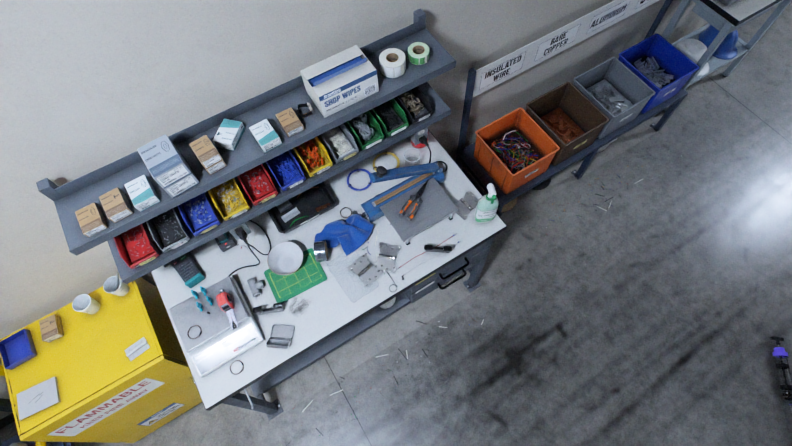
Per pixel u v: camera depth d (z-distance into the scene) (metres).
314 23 1.675
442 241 2.134
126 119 1.560
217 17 1.457
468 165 2.920
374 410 2.660
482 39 2.296
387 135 1.977
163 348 1.988
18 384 1.907
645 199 3.238
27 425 1.836
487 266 3.038
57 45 1.269
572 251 3.074
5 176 1.483
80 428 2.023
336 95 1.631
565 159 2.908
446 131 2.814
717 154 3.392
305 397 2.699
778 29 3.943
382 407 2.666
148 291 2.184
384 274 2.065
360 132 1.969
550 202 3.242
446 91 2.478
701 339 2.802
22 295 1.933
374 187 2.271
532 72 2.830
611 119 2.796
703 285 2.952
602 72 3.042
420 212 2.118
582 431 2.590
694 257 3.038
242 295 2.009
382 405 2.671
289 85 1.721
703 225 3.140
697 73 3.201
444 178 2.286
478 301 2.934
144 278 2.301
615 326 2.847
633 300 2.918
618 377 2.714
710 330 2.825
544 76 2.955
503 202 2.796
